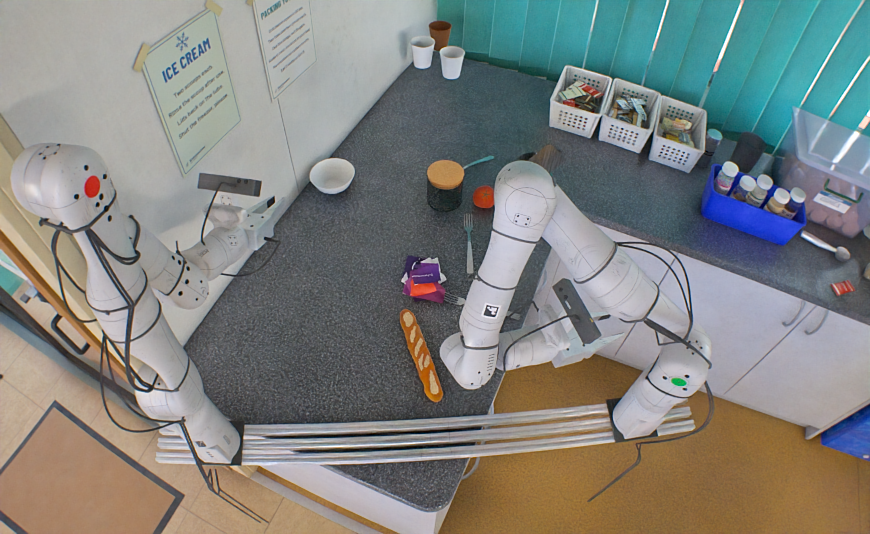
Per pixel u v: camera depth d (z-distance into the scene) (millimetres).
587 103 1705
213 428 928
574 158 1652
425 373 1176
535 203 739
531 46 1899
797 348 1575
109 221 571
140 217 952
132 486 1761
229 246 913
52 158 496
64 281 810
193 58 926
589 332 898
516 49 1950
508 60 1993
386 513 1405
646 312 833
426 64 1744
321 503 1791
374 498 1278
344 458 1060
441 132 1703
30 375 2002
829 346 1502
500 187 752
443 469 1073
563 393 2077
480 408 1157
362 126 1713
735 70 1631
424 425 1109
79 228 531
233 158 1177
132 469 1801
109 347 1028
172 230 1058
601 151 1679
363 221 1468
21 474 1737
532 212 745
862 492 1792
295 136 1400
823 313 1415
